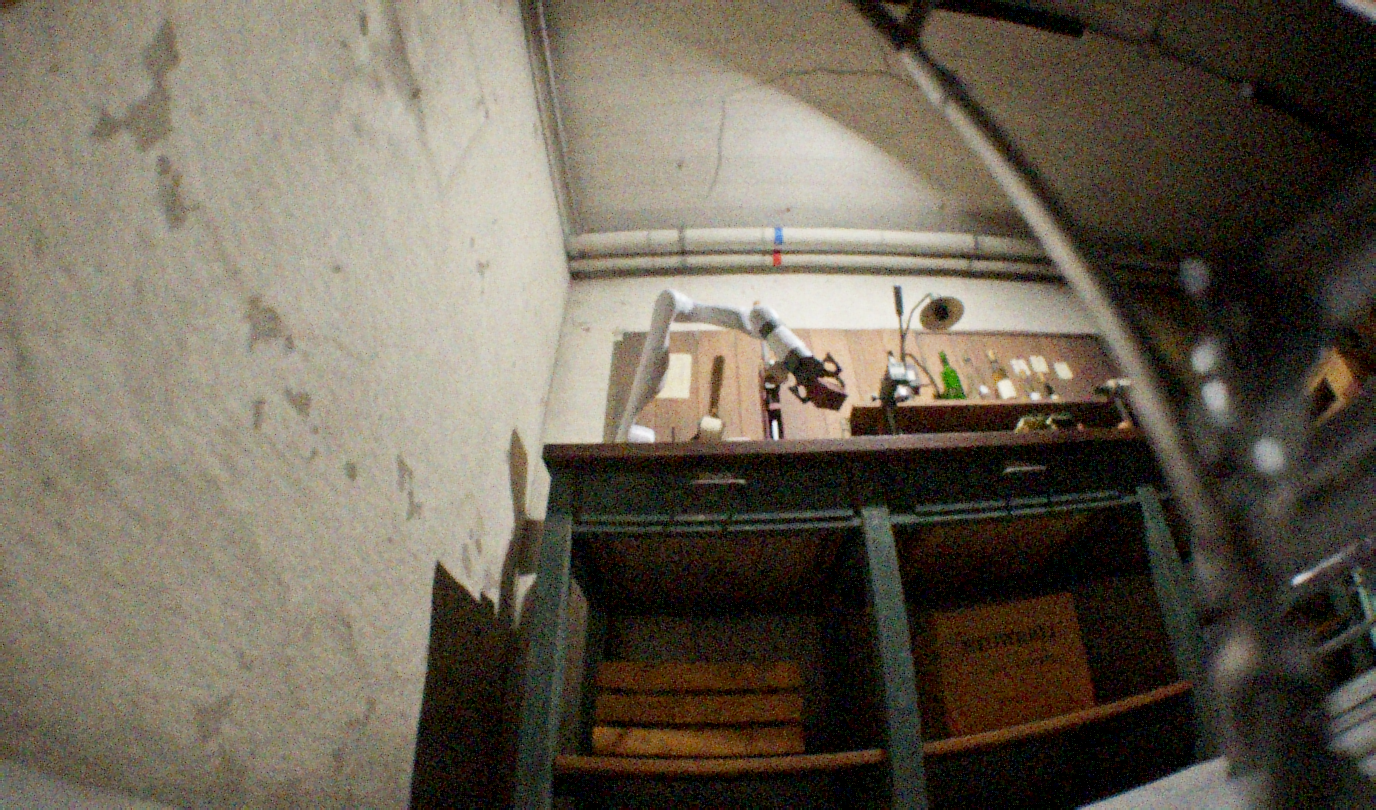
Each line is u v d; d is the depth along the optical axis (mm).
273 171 643
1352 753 229
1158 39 1531
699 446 1253
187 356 514
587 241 2423
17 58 208
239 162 569
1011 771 1271
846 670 1439
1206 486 216
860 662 1530
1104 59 1673
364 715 824
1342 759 235
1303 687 109
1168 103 1746
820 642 1576
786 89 1983
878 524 1153
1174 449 240
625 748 1003
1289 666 128
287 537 698
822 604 1564
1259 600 175
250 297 626
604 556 1286
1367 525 399
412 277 1104
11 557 261
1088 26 1536
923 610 1609
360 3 769
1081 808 775
